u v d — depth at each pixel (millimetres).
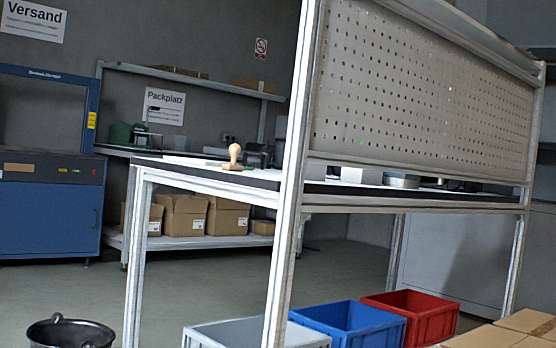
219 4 5046
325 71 1323
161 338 2622
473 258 3619
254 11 5357
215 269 4295
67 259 3963
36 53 3913
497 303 3478
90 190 3716
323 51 1309
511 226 3439
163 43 4684
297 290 3934
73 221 3653
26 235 3426
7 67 3428
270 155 2107
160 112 4754
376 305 2365
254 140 5582
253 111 5522
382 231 6497
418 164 1682
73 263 3869
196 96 5007
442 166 1793
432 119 1710
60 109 4112
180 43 4806
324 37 1306
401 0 1464
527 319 2015
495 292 3493
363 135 1463
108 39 4314
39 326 1856
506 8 3773
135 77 4538
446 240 3770
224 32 5133
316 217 6422
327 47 1318
